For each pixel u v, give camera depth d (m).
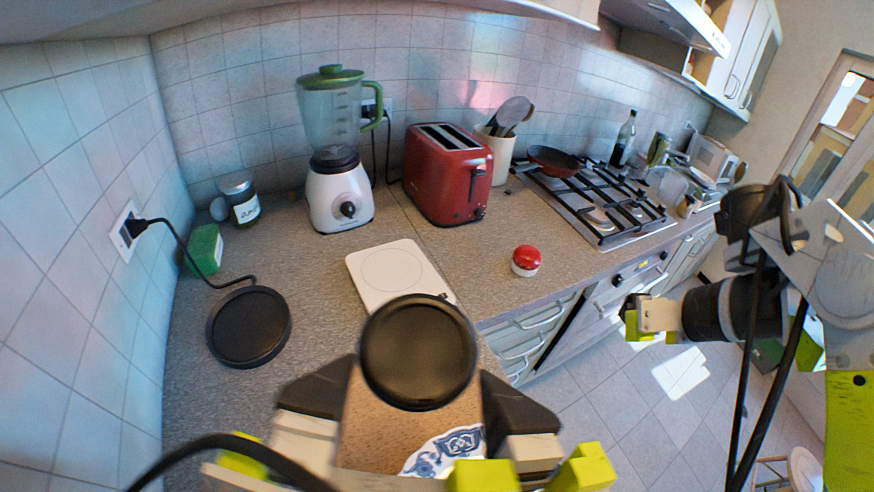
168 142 0.557
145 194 0.441
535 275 0.666
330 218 0.682
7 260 0.116
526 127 1.064
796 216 0.092
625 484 0.965
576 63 0.928
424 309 0.160
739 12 0.586
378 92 0.608
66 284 0.198
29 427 0.101
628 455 1.075
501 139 0.832
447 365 0.149
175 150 0.602
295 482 0.054
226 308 0.507
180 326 0.473
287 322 0.498
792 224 0.095
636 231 0.826
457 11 0.675
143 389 0.313
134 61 0.345
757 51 0.798
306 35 0.583
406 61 0.741
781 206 0.103
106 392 0.225
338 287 0.598
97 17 0.145
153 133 0.470
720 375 1.358
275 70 0.611
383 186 0.892
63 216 0.201
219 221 0.727
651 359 1.497
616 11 0.638
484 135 0.839
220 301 0.510
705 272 2.028
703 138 1.476
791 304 0.101
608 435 1.171
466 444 0.378
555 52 0.870
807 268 0.084
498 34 0.766
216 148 0.667
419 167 0.734
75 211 0.225
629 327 0.230
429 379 0.145
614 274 0.790
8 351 0.103
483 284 0.635
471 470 0.087
